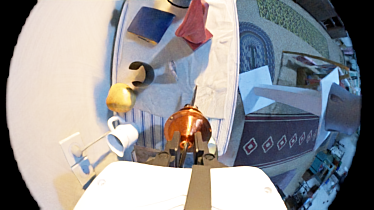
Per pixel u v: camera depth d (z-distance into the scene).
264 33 0.889
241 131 1.143
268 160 1.175
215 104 0.263
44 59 0.084
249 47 0.955
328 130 0.164
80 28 0.171
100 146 0.322
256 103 1.049
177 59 0.252
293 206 0.894
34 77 0.064
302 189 1.066
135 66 0.245
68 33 0.135
